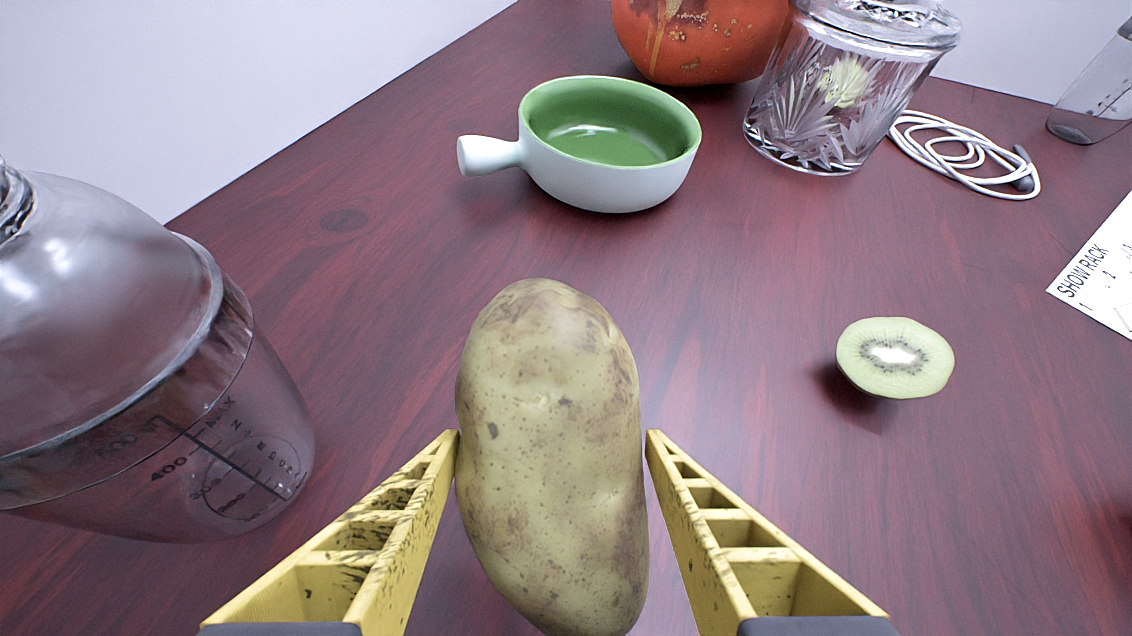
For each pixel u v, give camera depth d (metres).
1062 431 0.284
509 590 0.110
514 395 0.110
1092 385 0.310
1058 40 0.585
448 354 0.277
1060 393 0.303
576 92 0.423
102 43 0.258
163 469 0.129
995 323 0.340
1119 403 0.303
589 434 0.111
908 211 0.426
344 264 0.315
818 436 0.265
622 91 0.426
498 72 0.531
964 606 0.215
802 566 0.079
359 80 0.449
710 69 0.487
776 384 0.286
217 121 0.333
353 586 0.078
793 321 0.322
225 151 0.346
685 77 0.501
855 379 0.269
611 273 0.335
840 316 0.329
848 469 0.254
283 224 0.335
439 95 0.482
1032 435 0.280
